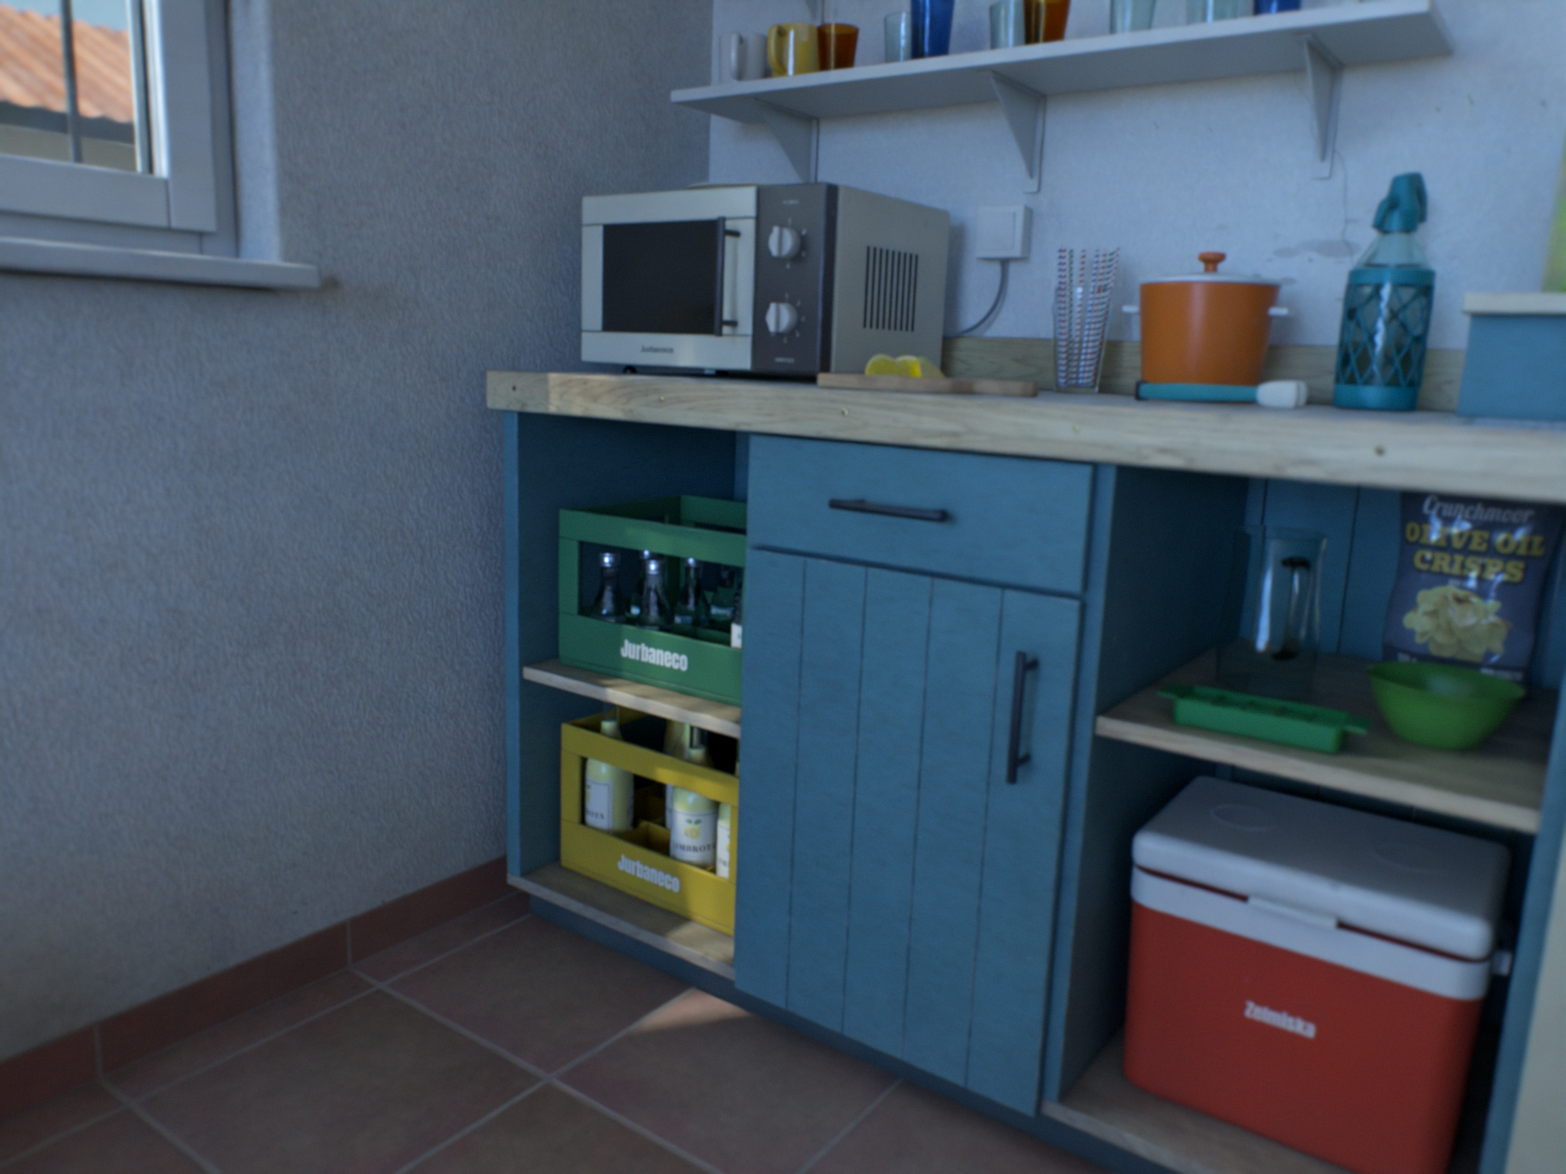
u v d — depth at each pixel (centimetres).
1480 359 129.3
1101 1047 149.7
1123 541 129.6
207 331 147.9
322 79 155.5
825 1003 155.1
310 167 155.9
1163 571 142.5
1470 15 146.8
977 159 187.8
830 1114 148.9
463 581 186.4
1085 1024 143.1
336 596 168.3
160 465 145.6
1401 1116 124.8
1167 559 143.1
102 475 140.3
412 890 187.0
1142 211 173.6
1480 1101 142.5
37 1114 143.1
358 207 162.3
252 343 152.9
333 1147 139.3
